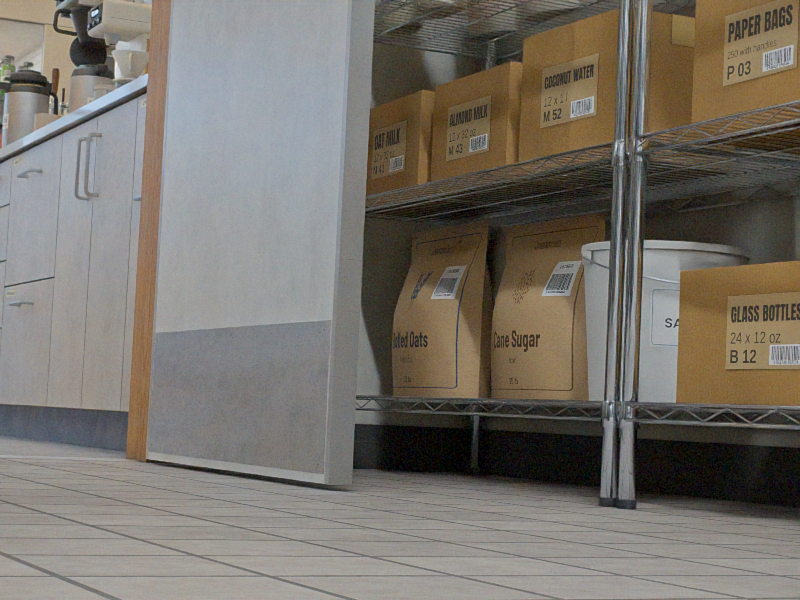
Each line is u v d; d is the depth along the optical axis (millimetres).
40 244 4947
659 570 1456
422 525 1908
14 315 5171
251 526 1764
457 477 3496
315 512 2060
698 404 2342
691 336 2491
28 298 5029
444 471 3844
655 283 2684
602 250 2742
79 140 4512
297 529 1751
